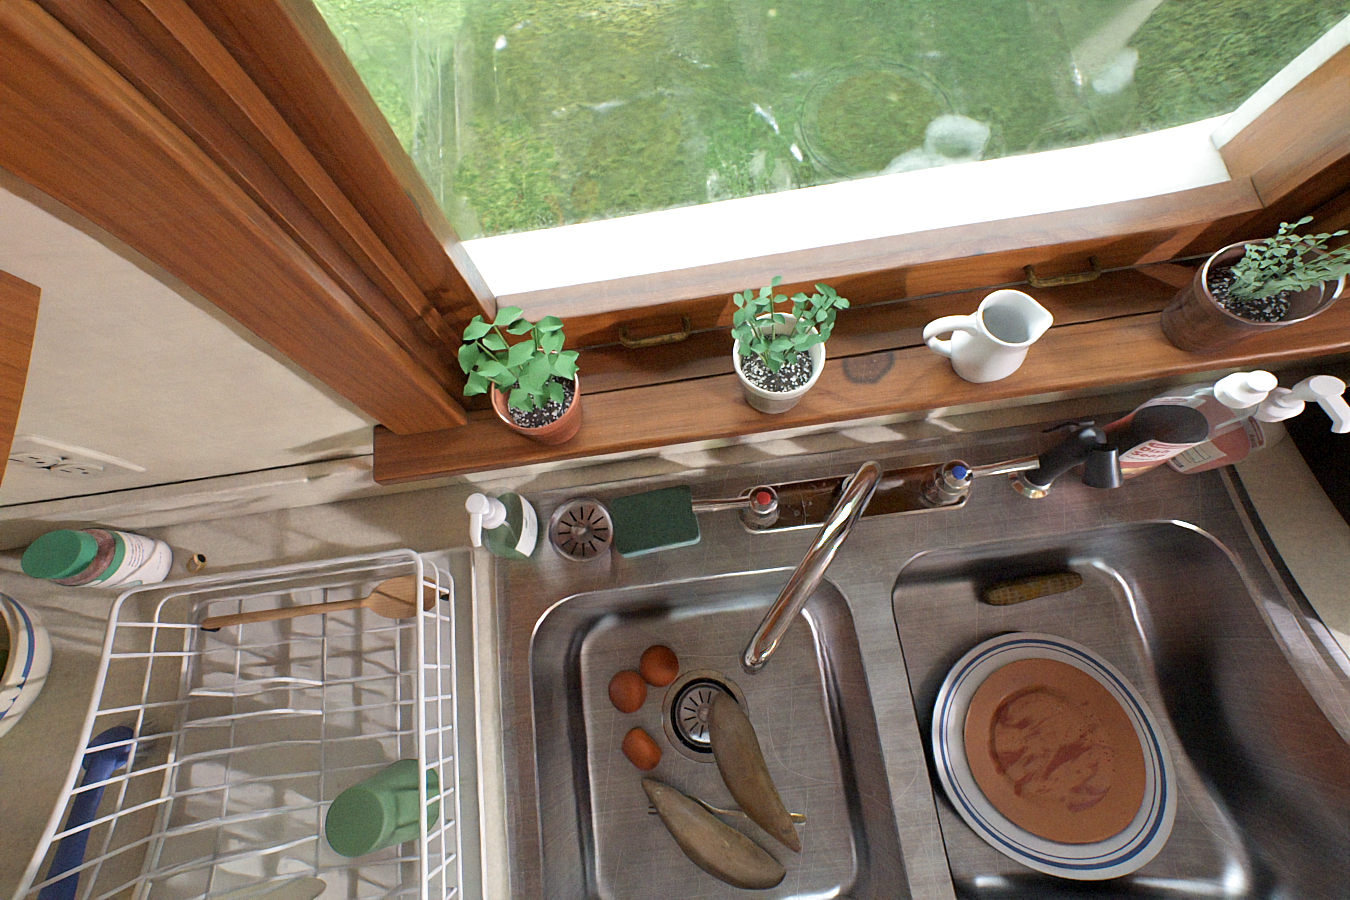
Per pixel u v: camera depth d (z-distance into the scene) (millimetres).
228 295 424
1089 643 901
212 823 662
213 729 785
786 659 926
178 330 487
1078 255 639
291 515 858
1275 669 736
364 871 729
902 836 697
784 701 911
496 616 797
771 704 912
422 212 483
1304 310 583
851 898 822
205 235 370
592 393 683
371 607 777
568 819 819
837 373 664
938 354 661
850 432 830
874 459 814
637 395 675
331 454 757
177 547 858
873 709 735
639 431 663
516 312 540
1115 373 642
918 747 720
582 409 675
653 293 636
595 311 635
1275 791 776
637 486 827
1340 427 620
